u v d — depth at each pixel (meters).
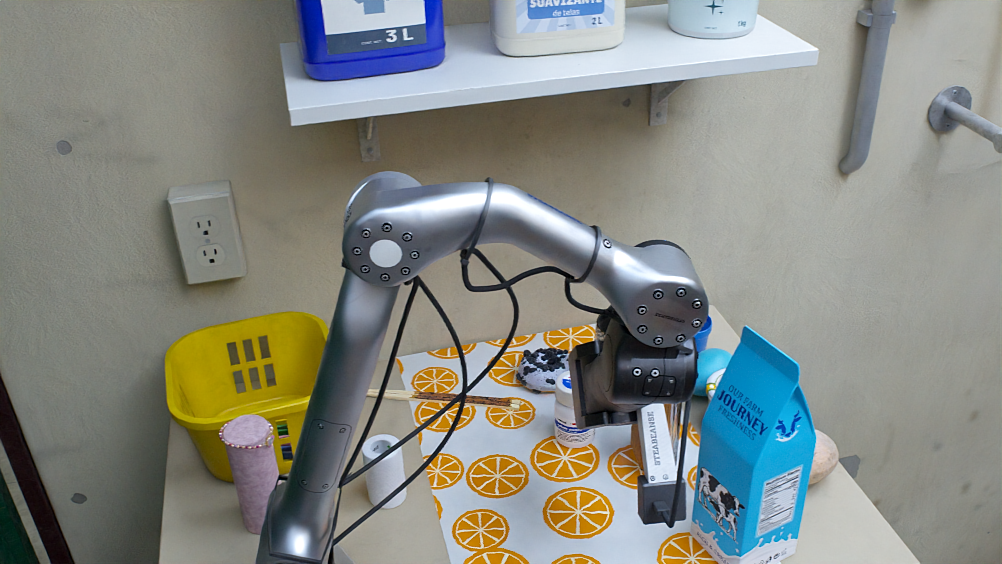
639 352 0.774
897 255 1.482
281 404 1.066
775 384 0.884
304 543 0.850
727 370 0.933
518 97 0.956
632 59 0.998
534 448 1.168
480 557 1.021
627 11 1.152
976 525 1.902
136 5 1.031
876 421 1.665
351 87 0.952
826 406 1.615
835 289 1.486
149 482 1.356
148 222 1.160
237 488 1.033
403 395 1.258
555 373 1.246
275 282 1.244
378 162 1.195
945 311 1.570
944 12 1.281
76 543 1.380
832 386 1.594
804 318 1.501
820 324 1.516
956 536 1.904
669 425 1.081
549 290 1.355
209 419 1.047
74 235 1.145
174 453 1.181
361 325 0.751
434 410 1.237
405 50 0.967
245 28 1.072
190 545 1.048
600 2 0.991
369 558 1.026
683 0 1.041
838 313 1.514
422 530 1.059
